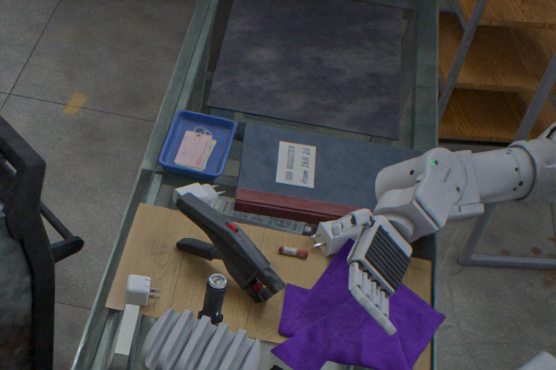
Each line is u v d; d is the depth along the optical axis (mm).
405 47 2074
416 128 1682
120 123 3171
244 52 1783
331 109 1680
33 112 3178
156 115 3214
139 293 1310
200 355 1216
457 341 2616
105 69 3375
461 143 3228
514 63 3101
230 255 1329
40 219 1688
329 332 1308
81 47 3459
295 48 1805
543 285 2789
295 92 1707
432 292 1409
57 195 2906
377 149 1580
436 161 1286
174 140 1589
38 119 3154
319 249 1437
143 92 3298
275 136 1585
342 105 1690
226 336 1239
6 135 1654
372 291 1255
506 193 1386
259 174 1515
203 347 1225
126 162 3036
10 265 1706
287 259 1418
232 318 1330
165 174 1555
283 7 1903
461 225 2943
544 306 2731
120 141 3106
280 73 1744
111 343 1327
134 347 1912
